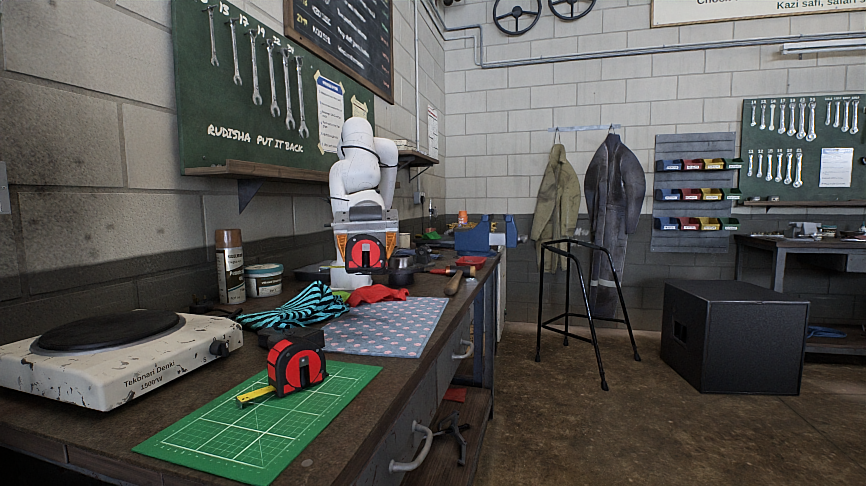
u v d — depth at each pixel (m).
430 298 1.023
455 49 3.518
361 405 0.491
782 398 2.126
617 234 3.249
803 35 2.771
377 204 0.853
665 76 3.081
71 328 0.574
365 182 0.915
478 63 3.451
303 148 1.394
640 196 3.182
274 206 1.301
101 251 0.773
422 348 0.671
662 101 3.107
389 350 0.663
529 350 2.938
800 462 1.591
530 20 3.312
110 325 0.598
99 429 0.432
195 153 0.949
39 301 0.670
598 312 3.308
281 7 1.307
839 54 2.738
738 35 2.906
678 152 3.101
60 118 0.695
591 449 1.741
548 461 1.666
